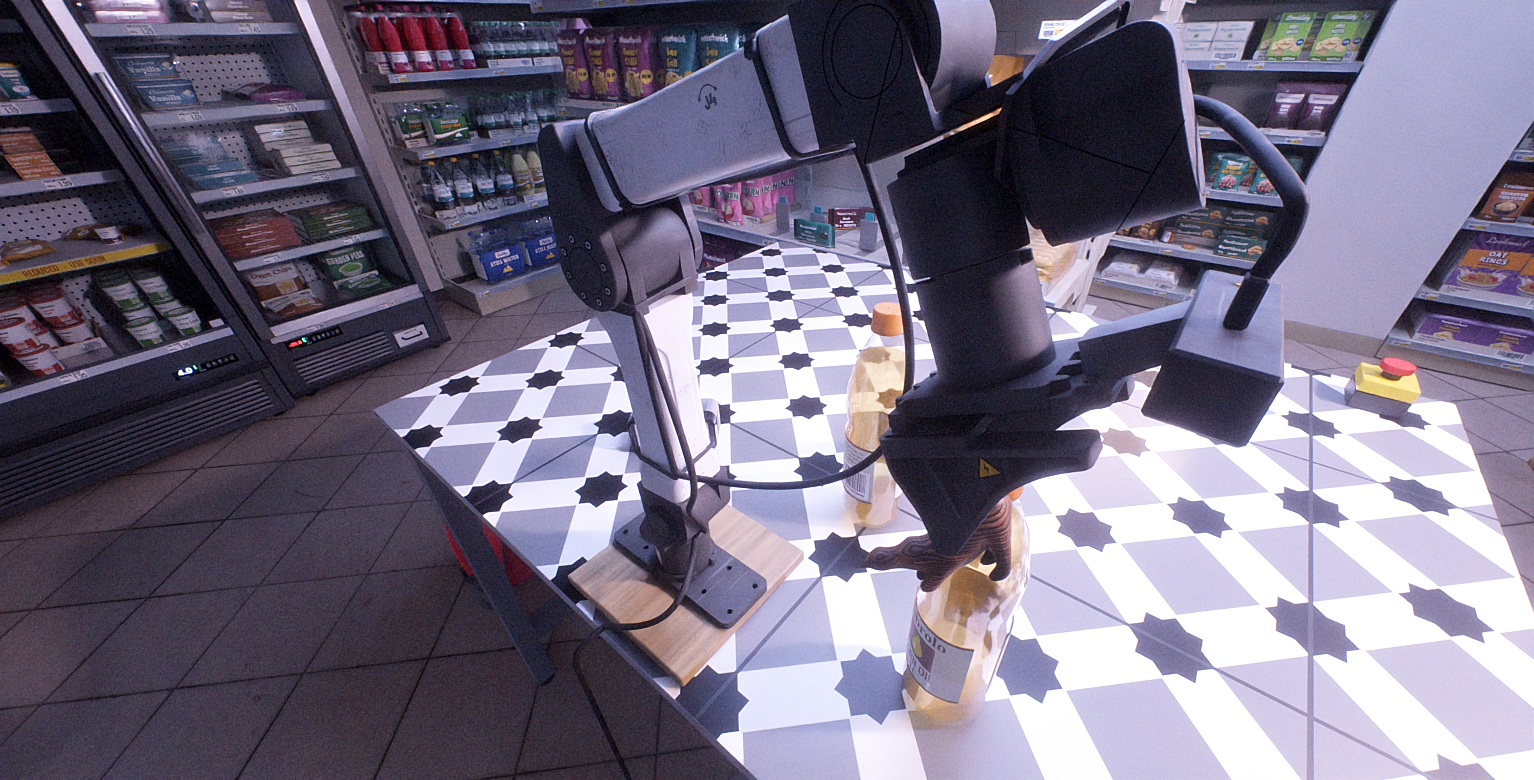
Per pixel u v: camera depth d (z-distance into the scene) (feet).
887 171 6.054
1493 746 1.545
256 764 4.218
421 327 9.492
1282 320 0.656
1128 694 1.685
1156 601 1.957
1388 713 1.625
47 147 6.682
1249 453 2.624
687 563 1.920
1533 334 7.934
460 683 4.733
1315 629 1.855
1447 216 7.879
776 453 2.684
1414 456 2.585
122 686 4.750
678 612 1.891
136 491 6.856
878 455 1.259
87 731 4.438
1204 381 0.548
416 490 6.786
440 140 9.631
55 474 6.519
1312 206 8.704
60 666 4.911
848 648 1.827
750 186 6.268
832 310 4.058
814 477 2.534
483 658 4.922
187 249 6.778
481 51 9.786
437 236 11.100
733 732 1.612
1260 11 8.987
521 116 10.853
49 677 4.826
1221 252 9.880
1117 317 10.505
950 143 0.803
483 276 10.960
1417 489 2.402
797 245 5.321
